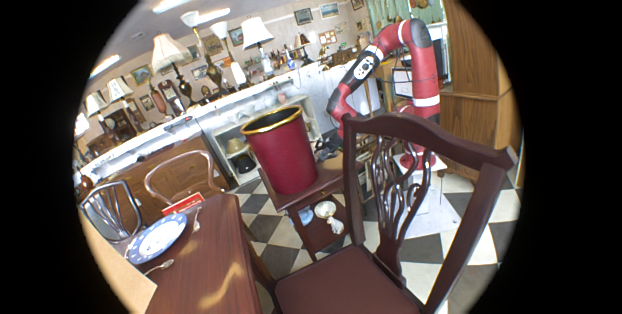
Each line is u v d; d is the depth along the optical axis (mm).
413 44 681
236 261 518
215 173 1312
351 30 8046
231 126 2388
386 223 566
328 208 1396
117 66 5453
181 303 442
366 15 6923
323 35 7708
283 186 932
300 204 994
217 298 432
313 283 679
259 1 5626
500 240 925
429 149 389
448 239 1089
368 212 1505
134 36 4075
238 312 389
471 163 312
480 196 302
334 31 7804
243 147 2543
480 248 956
